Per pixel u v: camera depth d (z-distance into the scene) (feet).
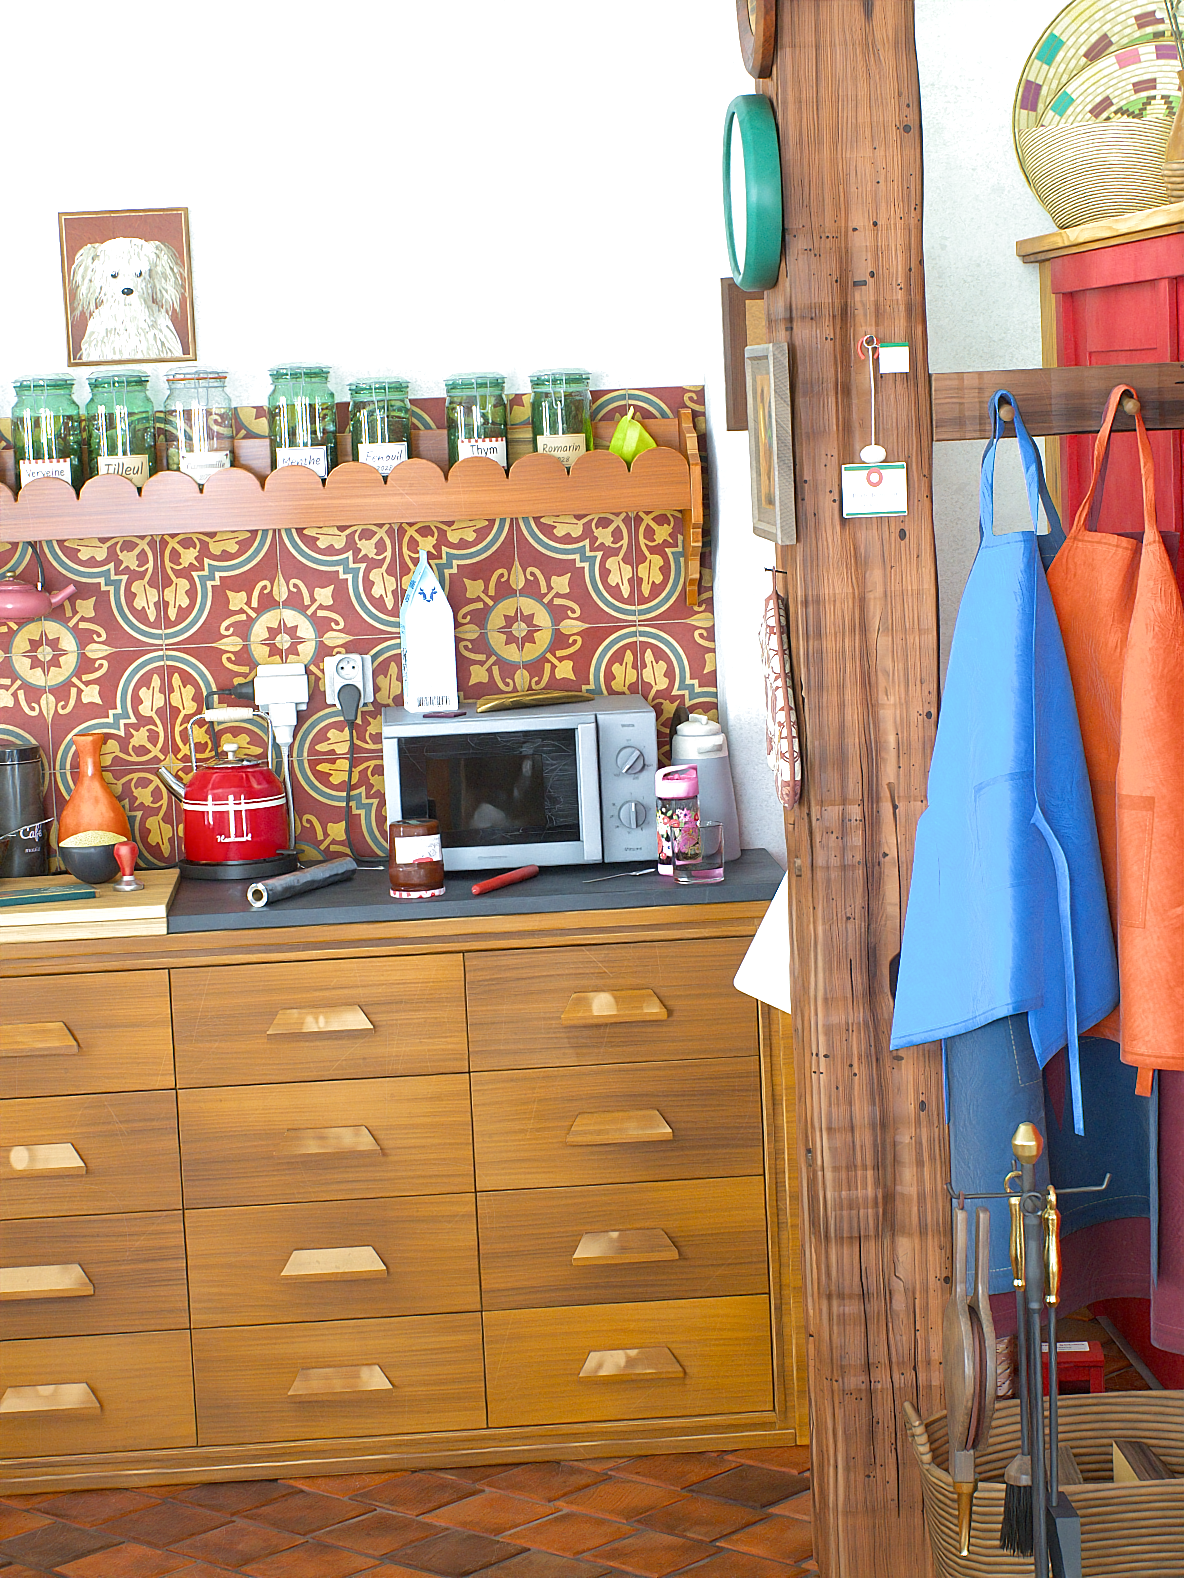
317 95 19.371
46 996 17.956
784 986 16.607
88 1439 18.221
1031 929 15.102
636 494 19.035
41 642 19.574
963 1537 13.219
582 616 19.733
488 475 18.977
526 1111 18.166
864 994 15.614
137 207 19.381
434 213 19.478
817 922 15.574
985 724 15.183
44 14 19.238
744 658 19.299
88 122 19.315
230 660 19.645
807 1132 16.009
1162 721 15.225
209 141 19.364
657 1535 17.099
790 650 15.763
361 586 19.643
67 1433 18.211
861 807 15.509
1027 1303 13.140
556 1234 18.247
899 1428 15.838
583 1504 17.626
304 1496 17.962
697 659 19.797
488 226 19.503
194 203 19.396
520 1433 18.328
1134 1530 14.015
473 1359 18.294
